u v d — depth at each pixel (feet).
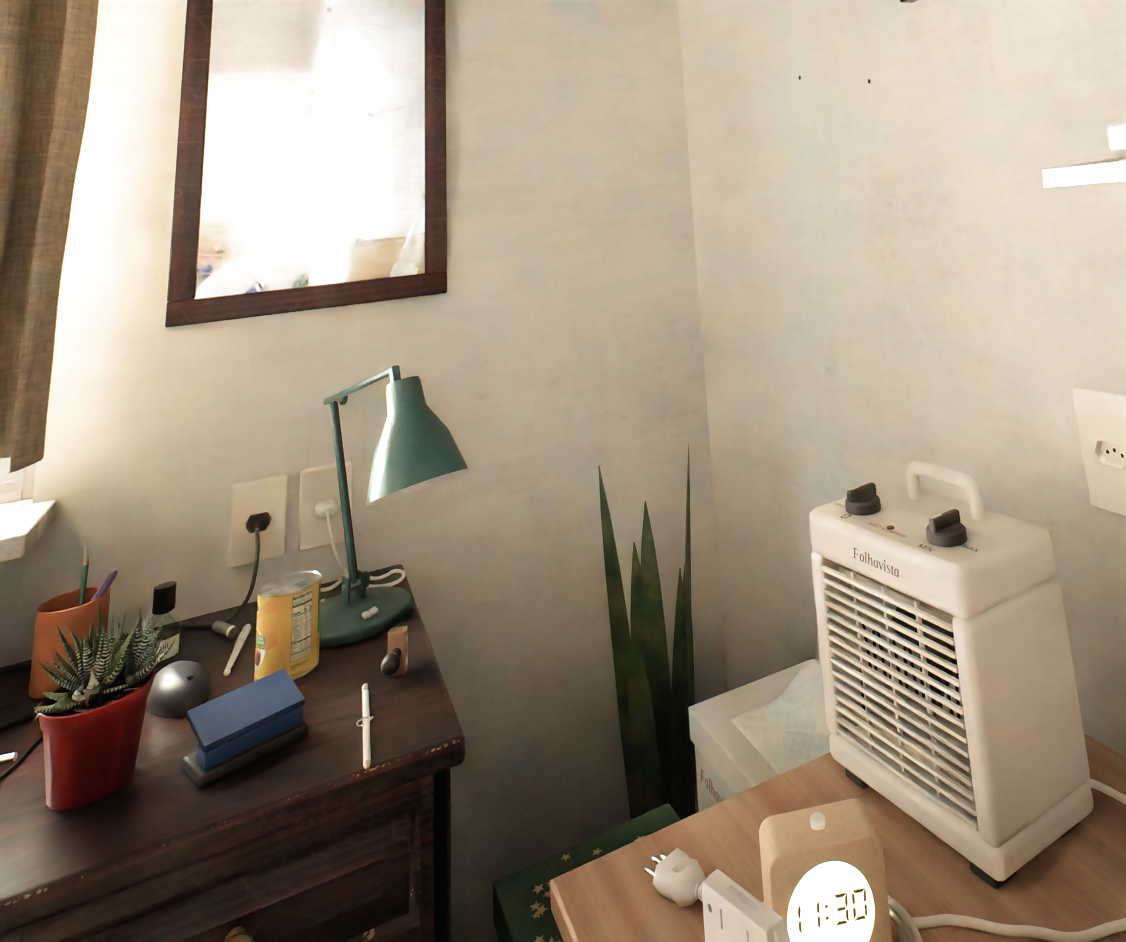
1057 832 2.399
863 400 4.261
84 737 2.885
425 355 5.114
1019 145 3.403
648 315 5.794
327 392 4.839
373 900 2.915
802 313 4.788
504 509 5.102
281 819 2.782
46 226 3.818
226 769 2.955
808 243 4.757
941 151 3.809
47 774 2.880
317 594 3.721
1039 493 3.257
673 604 5.406
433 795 3.059
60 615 3.660
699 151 6.063
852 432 4.334
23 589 4.078
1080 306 3.117
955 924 2.205
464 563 4.938
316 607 3.704
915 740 2.667
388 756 2.983
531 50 5.880
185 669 3.491
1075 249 3.145
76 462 4.278
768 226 5.158
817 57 4.736
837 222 4.512
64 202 3.940
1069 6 3.205
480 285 5.352
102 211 4.576
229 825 2.723
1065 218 3.190
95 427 4.344
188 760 3.000
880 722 2.663
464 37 5.692
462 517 4.992
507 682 4.889
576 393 5.455
